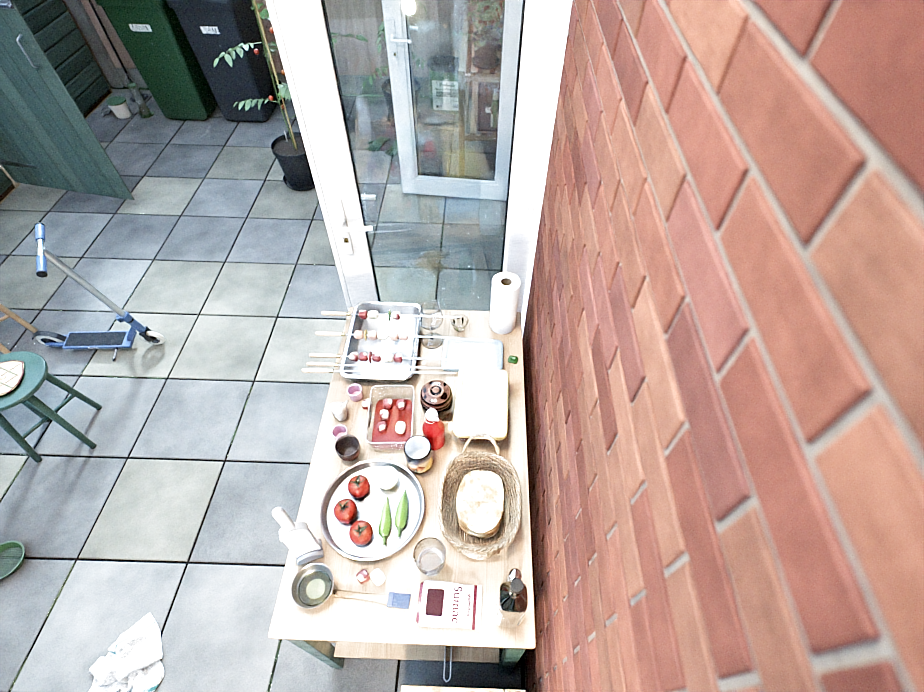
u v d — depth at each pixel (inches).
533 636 50.15
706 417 18.73
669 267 22.78
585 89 42.88
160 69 155.52
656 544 23.65
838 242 12.22
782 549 14.02
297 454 94.22
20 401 80.66
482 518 55.18
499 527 56.56
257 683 72.12
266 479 91.10
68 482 90.61
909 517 10.06
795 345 13.71
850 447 11.65
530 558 54.74
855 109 11.86
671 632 21.47
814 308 13.00
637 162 28.03
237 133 165.17
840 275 12.11
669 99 23.66
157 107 175.12
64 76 160.72
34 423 97.95
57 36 157.90
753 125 16.21
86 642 75.24
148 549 83.46
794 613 13.80
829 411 12.33
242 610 77.88
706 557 18.47
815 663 12.94
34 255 127.94
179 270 124.83
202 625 76.60
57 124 125.01
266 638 75.56
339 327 113.69
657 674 23.02
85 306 117.04
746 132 16.61
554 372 54.44
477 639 49.96
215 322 114.29
